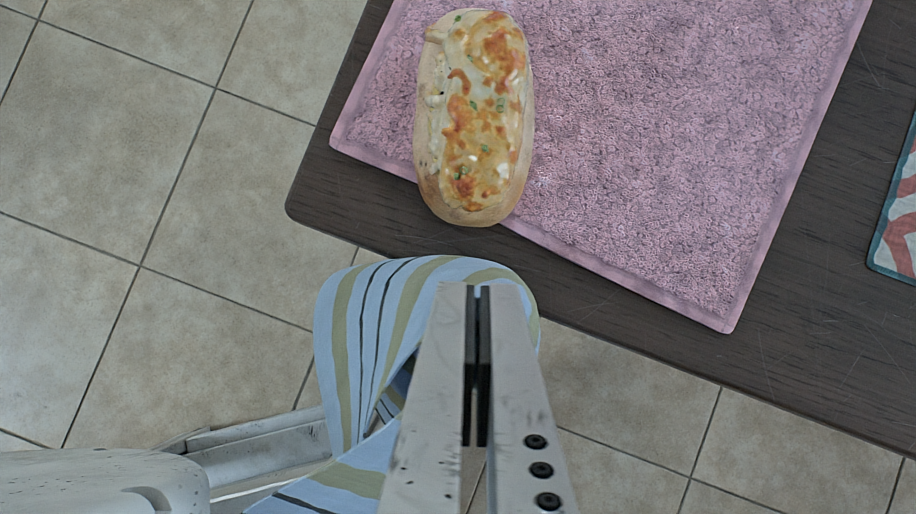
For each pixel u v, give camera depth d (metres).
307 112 1.206
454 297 0.159
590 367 1.182
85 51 1.205
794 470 1.176
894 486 1.180
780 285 0.412
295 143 1.201
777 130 0.415
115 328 1.168
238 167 1.195
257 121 1.203
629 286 0.405
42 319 1.166
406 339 0.222
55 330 1.165
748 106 0.416
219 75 1.208
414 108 0.411
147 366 1.164
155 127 1.198
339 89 0.415
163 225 1.184
